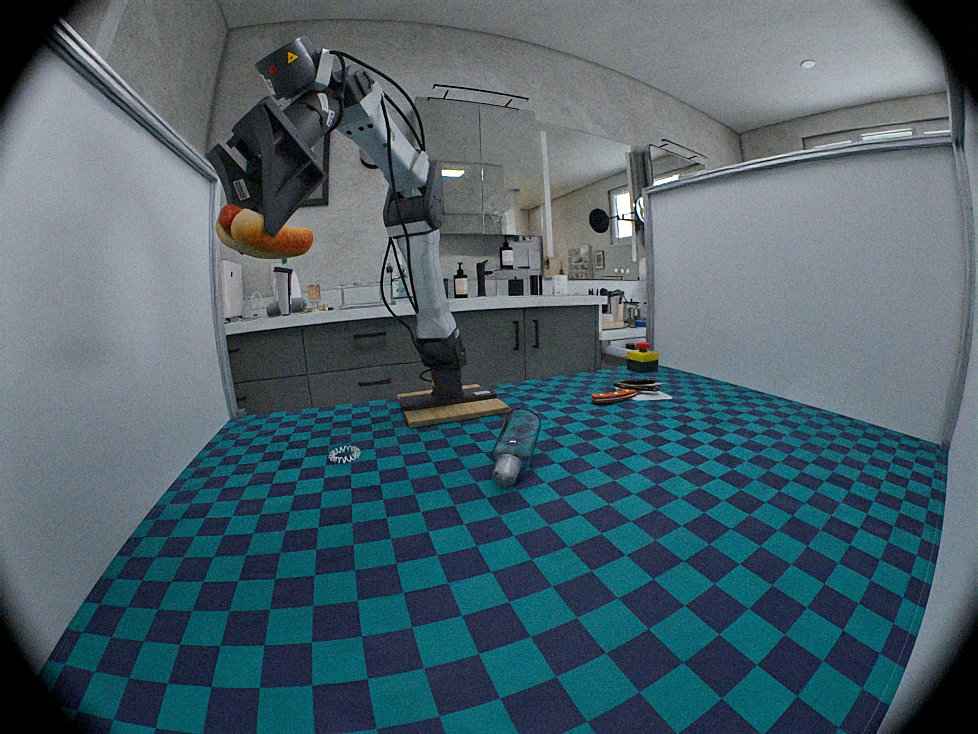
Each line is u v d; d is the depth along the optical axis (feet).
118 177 0.809
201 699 0.365
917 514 0.616
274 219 0.836
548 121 5.833
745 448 1.462
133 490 0.902
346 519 1.146
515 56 5.311
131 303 1.029
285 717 0.398
